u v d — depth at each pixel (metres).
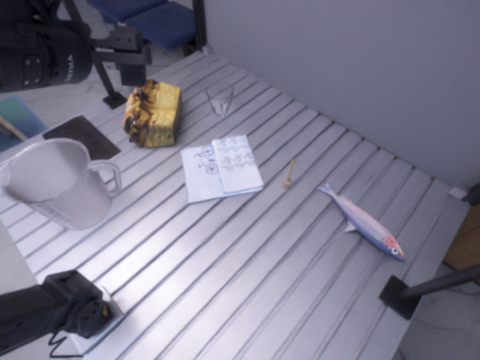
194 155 0.719
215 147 0.724
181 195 0.658
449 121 0.589
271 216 0.625
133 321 0.498
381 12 0.555
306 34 0.703
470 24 0.476
